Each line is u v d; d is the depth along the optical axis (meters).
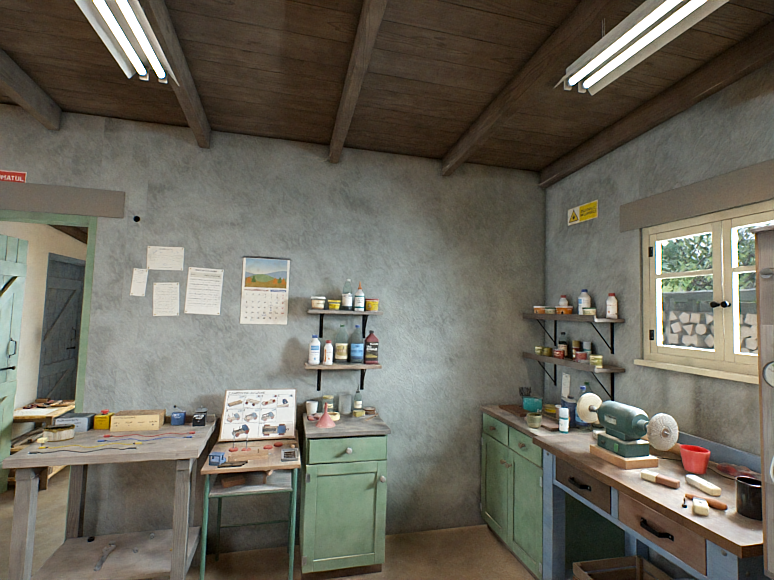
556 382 3.067
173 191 2.615
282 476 2.262
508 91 2.159
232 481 2.116
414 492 2.898
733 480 1.700
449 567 2.494
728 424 1.873
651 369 2.279
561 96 2.280
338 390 2.805
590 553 2.337
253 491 2.074
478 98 2.310
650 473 1.667
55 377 4.474
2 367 3.182
